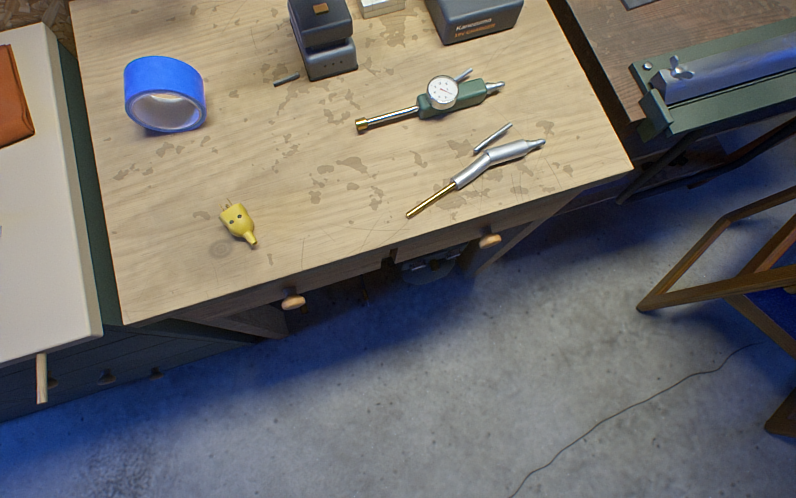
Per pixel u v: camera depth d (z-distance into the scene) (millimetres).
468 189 577
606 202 1515
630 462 1298
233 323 856
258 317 1039
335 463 1292
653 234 1485
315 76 609
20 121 600
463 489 1276
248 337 1289
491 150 568
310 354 1374
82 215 610
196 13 648
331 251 554
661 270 1453
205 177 579
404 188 577
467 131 600
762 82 644
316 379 1354
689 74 596
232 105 608
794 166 1556
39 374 538
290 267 548
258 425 1318
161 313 533
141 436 1308
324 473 1285
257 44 635
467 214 568
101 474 1280
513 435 1315
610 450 1306
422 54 632
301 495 1269
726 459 1302
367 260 625
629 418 1330
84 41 634
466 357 1374
